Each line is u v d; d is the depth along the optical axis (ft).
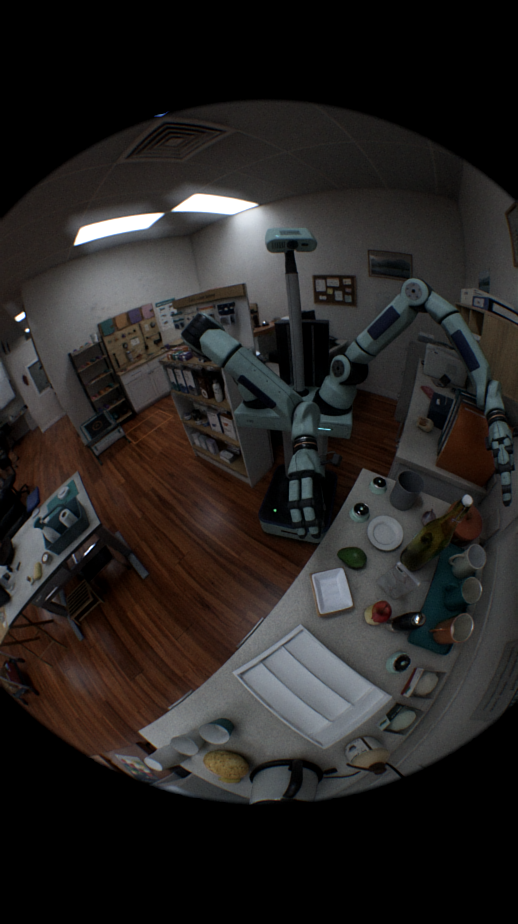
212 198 4.482
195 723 0.715
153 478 7.149
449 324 1.258
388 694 0.745
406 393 7.003
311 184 3.735
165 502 6.315
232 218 7.013
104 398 9.809
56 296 5.121
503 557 1.085
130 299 8.547
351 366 2.362
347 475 6.334
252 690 0.993
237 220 7.023
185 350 5.172
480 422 1.743
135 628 3.438
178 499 6.364
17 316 5.609
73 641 2.682
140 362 9.984
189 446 8.233
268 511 4.790
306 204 5.085
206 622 3.699
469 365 1.243
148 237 6.874
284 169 2.696
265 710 0.871
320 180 3.328
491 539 1.392
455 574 1.398
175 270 9.616
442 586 1.391
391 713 0.585
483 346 1.271
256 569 4.607
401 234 4.230
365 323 7.884
